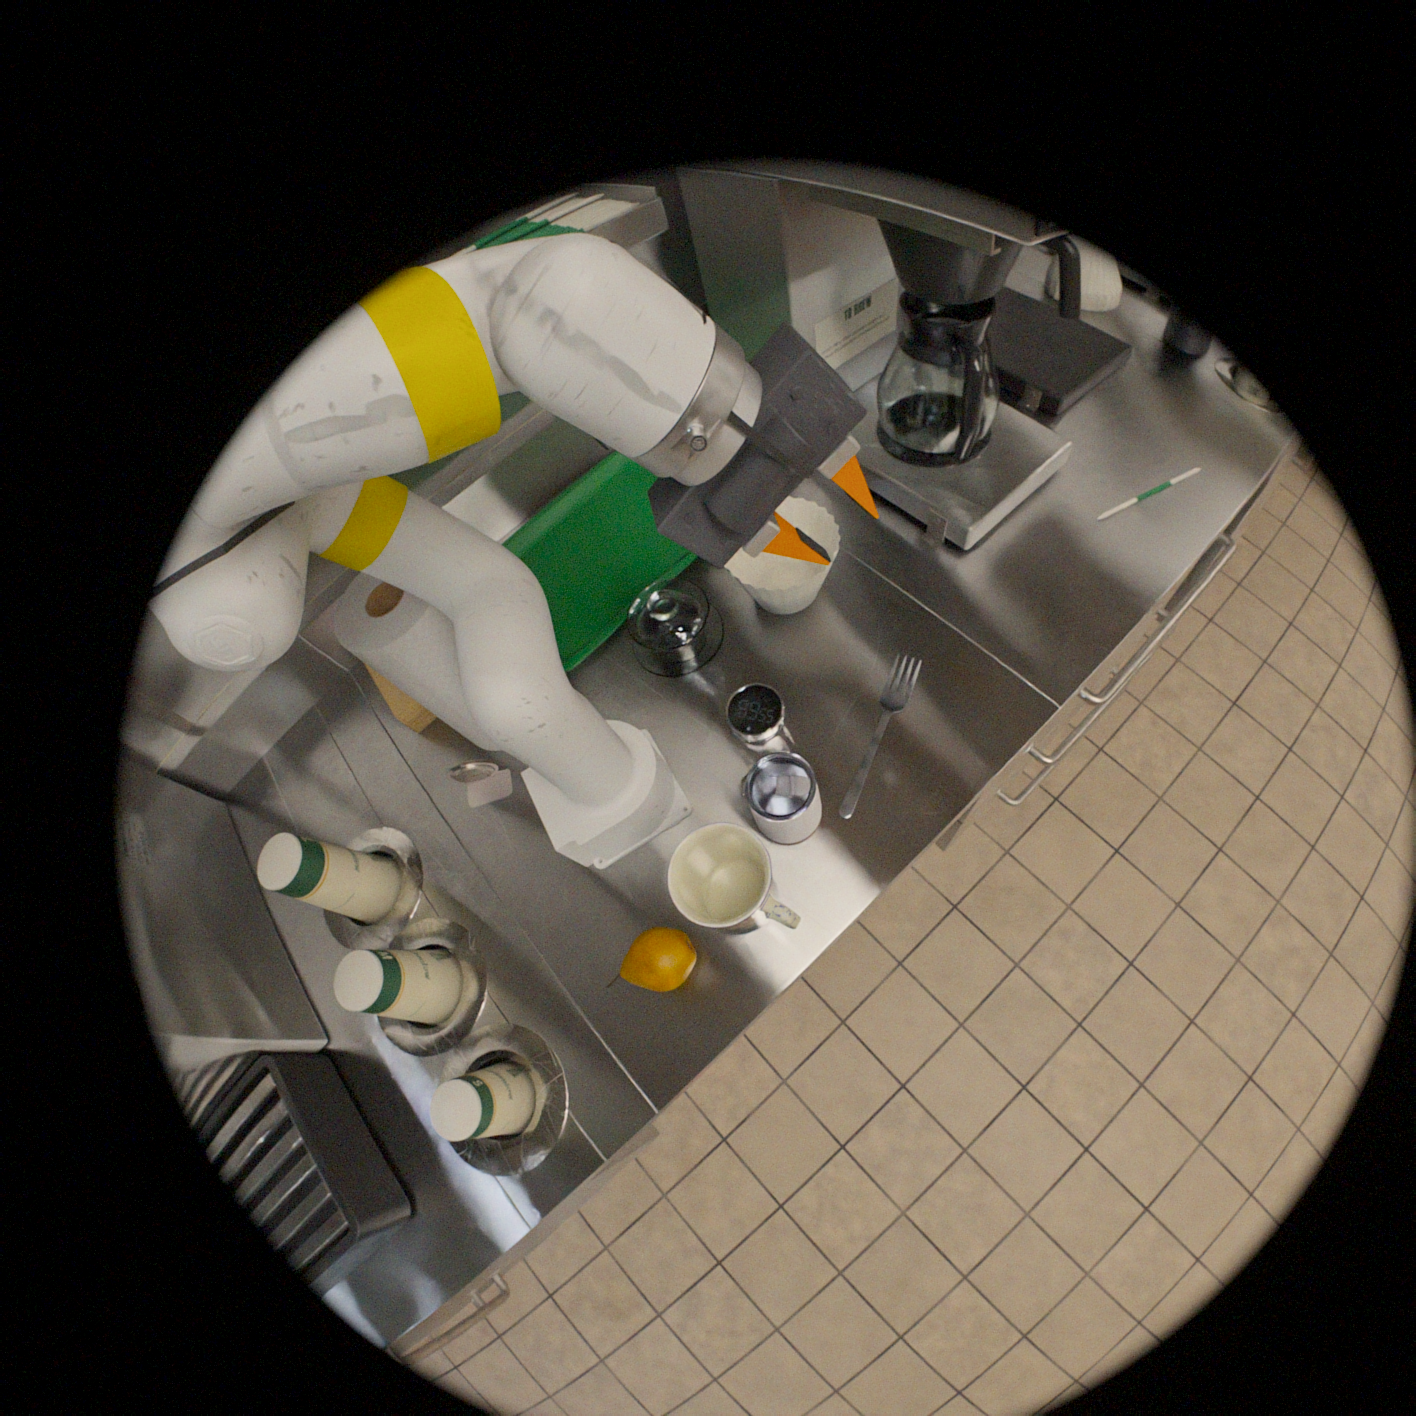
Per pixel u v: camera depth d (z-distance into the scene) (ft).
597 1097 1.874
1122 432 2.465
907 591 2.324
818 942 1.937
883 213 1.415
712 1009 1.915
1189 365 2.586
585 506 2.723
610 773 1.792
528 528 2.663
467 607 1.404
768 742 2.196
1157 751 4.956
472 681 1.335
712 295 2.219
